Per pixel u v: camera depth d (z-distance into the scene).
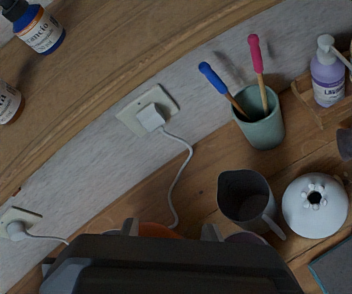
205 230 0.211
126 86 0.234
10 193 0.258
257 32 0.466
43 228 0.636
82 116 0.236
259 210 0.627
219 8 0.212
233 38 0.457
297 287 0.158
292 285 0.156
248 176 0.547
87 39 0.237
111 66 0.226
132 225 0.195
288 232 0.615
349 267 0.564
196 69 0.485
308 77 0.559
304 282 0.602
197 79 0.508
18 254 0.656
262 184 0.567
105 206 0.703
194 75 0.496
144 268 0.135
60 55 0.243
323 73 0.489
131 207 0.686
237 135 0.651
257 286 0.141
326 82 0.506
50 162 0.492
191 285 0.132
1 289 0.731
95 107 0.235
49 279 0.128
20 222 0.554
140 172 0.665
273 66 0.562
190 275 0.138
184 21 0.217
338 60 0.479
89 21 0.240
